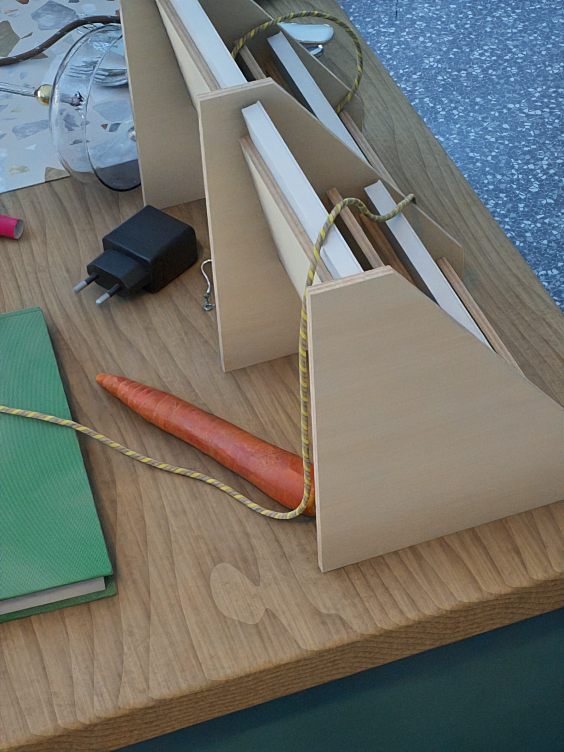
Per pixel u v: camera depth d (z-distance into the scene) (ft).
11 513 2.995
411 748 3.242
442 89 9.282
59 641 2.867
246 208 3.072
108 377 3.253
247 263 3.156
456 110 9.137
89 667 2.826
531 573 2.925
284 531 3.019
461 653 3.095
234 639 2.853
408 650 2.919
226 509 3.062
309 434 3.187
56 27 4.225
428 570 2.940
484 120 9.061
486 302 3.428
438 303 2.881
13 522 2.979
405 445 2.805
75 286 3.521
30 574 2.893
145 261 3.433
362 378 2.669
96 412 3.254
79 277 3.541
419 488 2.888
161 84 3.488
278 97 2.938
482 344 2.715
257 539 3.008
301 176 2.760
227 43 3.477
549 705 3.308
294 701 3.018
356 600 2.901
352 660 2.883
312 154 3.043
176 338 3.394
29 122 3.941
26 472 3.064
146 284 3.479
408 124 3.873
